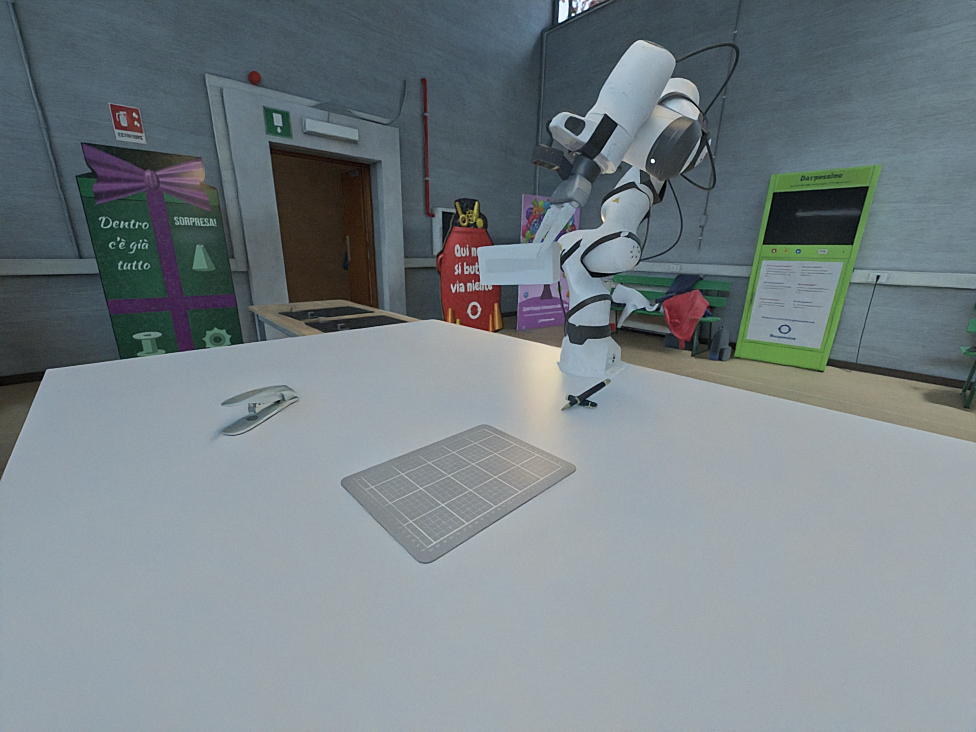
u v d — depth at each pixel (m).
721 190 4.667
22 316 3.204
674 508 0.529
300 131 4.096
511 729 0.282
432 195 5.443
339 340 1.448
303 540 0.460
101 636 0.344
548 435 0.731
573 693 0.306
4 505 0.512
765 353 4.273
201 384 0.967
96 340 3.527
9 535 0.460
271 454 0.648
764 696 0.306
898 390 3.476
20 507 0.508
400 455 0.652
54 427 0.730
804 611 0.379
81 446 0.663
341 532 0.474
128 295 3.021
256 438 0.701
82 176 2.779
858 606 0.386
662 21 4.818
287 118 3.992
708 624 0.364
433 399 0.897
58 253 3.258
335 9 4.179
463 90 5.398
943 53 3.297
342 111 4.325
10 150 2.979
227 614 0.366
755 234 4.494
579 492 0.560
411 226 5.336
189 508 0.512
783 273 4.031
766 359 4.277
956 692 0.311
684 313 4.478
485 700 0.300
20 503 0.516
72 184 3.224
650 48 0.576
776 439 0.731
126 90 3.306
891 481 0.601
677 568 0.428
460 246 4.963
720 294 4.870
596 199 5.891
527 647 0.340
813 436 0.746
